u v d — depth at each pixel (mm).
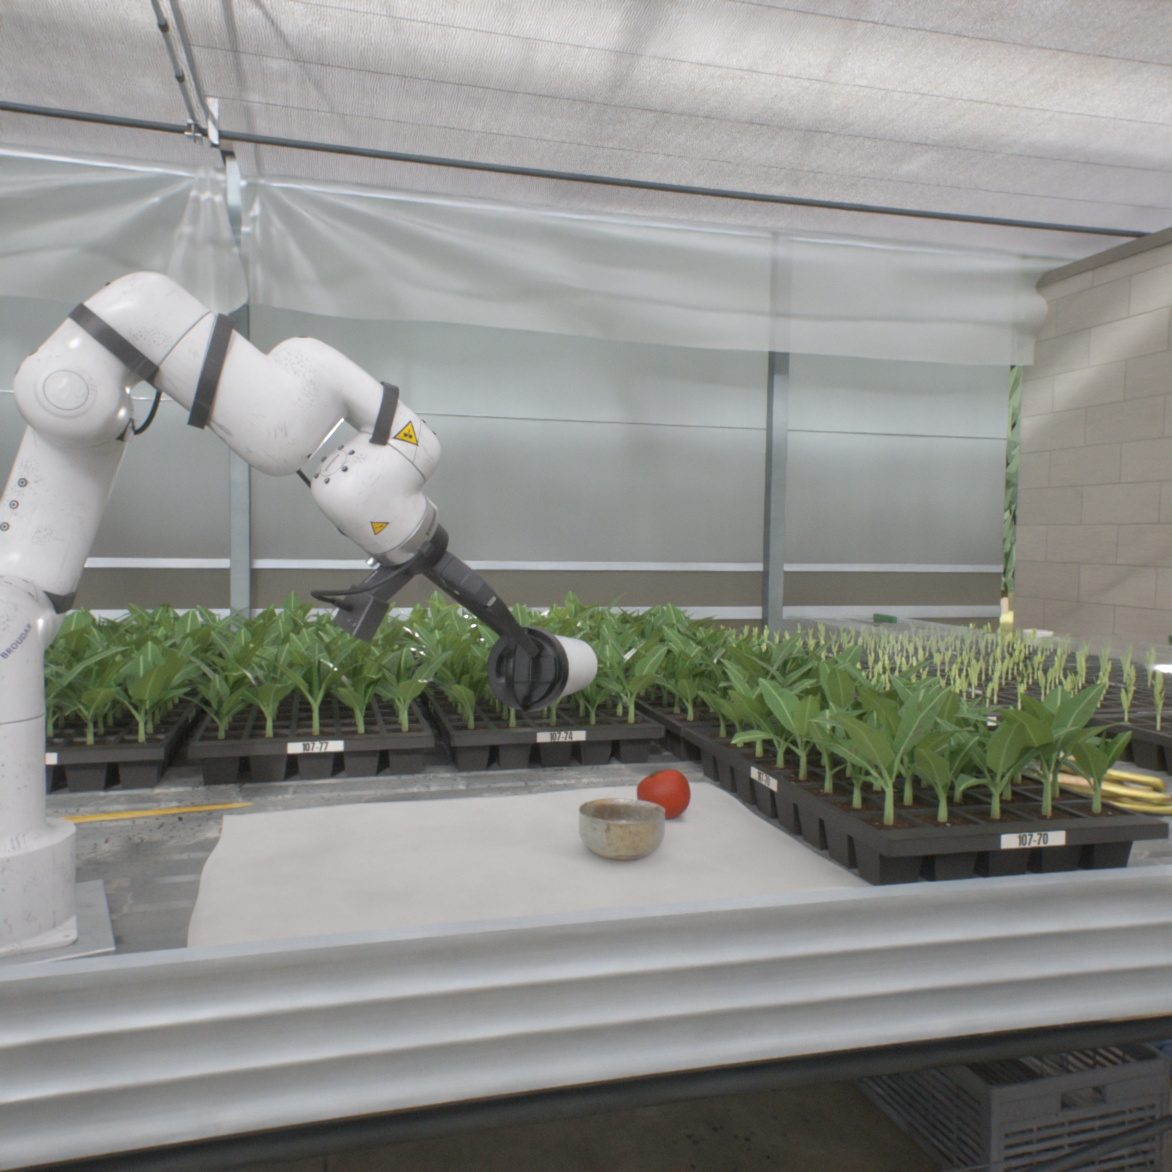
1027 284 5741
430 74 3577
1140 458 5037
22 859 778
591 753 1444
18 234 4429
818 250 5354
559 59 3440
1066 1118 1806
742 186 4633
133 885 959
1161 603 4911
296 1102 752
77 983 706
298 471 944
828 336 5390
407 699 1378
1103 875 941
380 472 873
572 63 3465
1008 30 3234
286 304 4641
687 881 969
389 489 881
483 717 1487
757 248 5239
